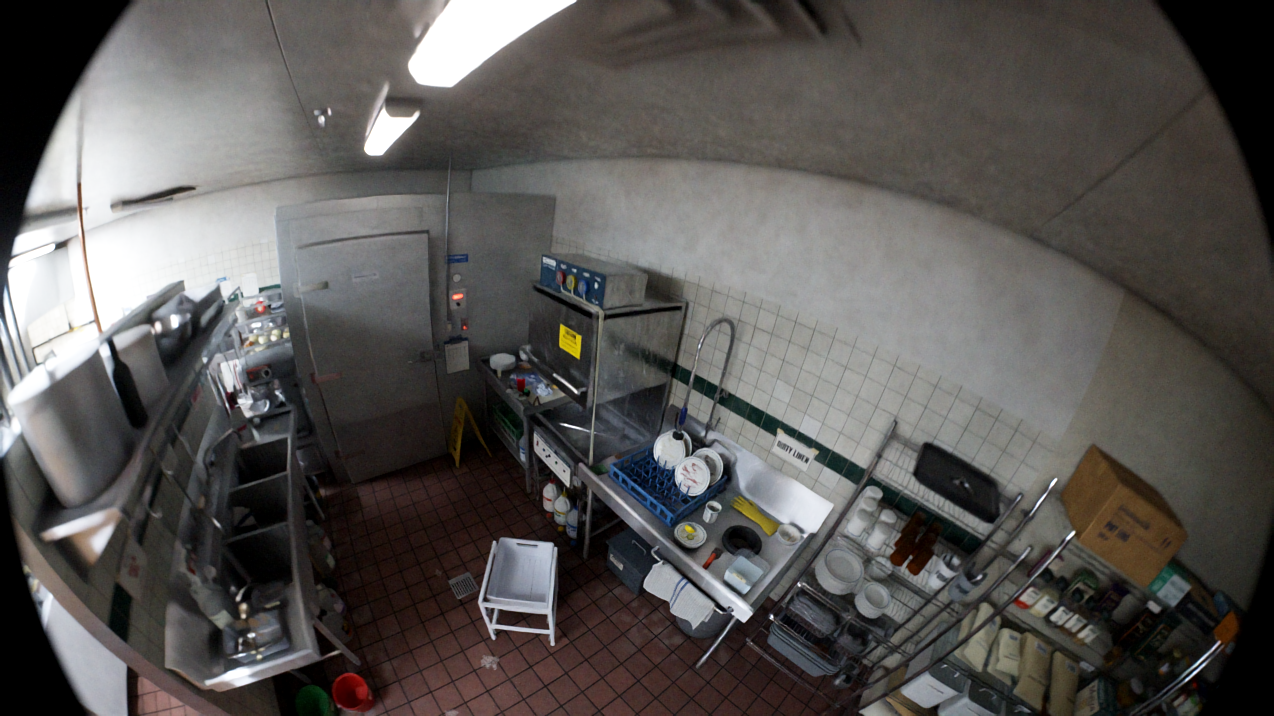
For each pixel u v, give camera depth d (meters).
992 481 1.085
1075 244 0.605
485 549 2.404
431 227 2.328
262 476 1.664
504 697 1.508
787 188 1.564
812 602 1.683
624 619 2.124
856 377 1.569
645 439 2.694
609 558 2.413
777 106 0.742
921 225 1.174
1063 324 0.817
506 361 3.087
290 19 0.213
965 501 0.982
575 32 0.443
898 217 1.236
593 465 2.192
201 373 0.901
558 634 1.948
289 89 0.483
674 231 2.136
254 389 1.883
